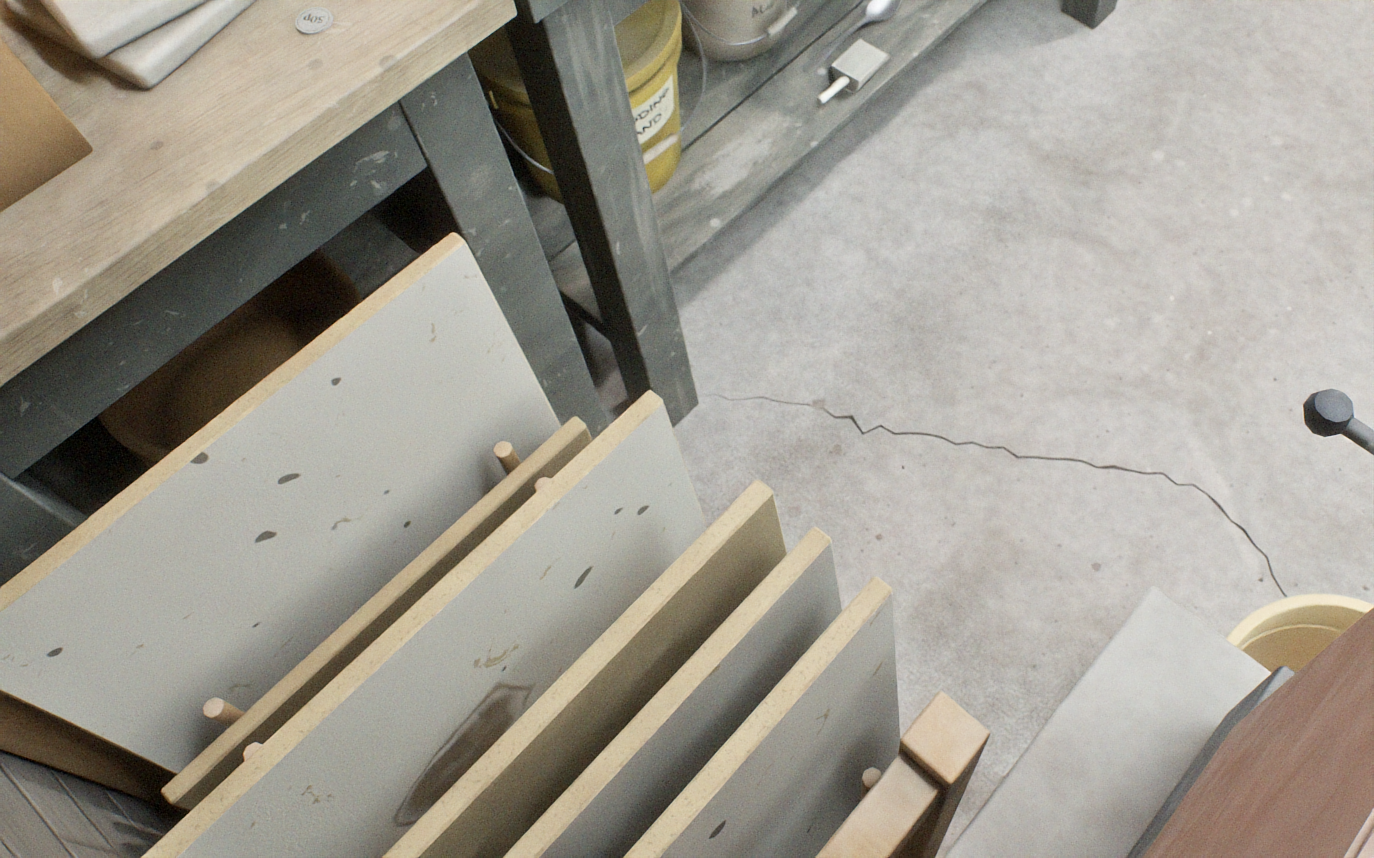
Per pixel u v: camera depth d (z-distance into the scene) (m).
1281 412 1.765
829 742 0.862
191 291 0.918
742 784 0.746
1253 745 0.571
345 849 0.838
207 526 0.861
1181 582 1.634
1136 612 0.891
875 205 1.947
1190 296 1.864
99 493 1.449
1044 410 1.763
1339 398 0.565
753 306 1.849
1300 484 1.708
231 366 1.519
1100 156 2.001
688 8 1.718
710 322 1.834
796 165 1.719
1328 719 0.433
